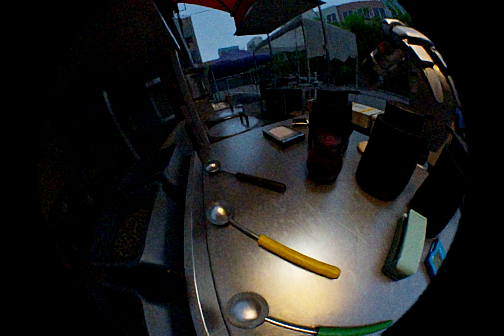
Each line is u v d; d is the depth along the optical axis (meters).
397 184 0.112
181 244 0.129
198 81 1.010
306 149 0.288
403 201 0.117
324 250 0.117
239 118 0.705
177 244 0.121
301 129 0.382
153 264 0.073
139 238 0.109
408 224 0.071
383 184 0.128
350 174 0.197
